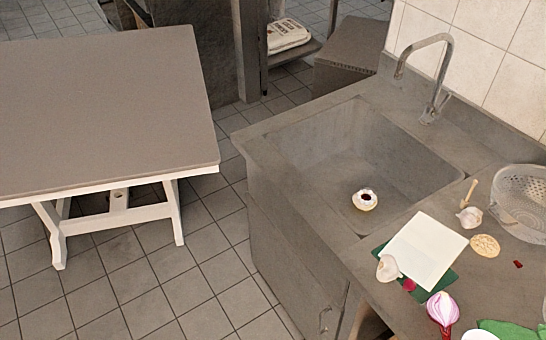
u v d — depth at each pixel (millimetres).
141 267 2077
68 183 1433
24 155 1532
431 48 1420
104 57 2017
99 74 1912
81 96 1791
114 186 1492
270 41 3025
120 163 1502
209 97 2890
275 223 1461
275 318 1888
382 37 2565
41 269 2074
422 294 994
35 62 1983
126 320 1886
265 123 1456
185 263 2091
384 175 1614
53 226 2041
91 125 1654
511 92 1239
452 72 1386
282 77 3282
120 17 3106
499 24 1189
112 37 2155
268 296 1963
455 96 1392
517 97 1229
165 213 2205
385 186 1585
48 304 1944
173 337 1831
